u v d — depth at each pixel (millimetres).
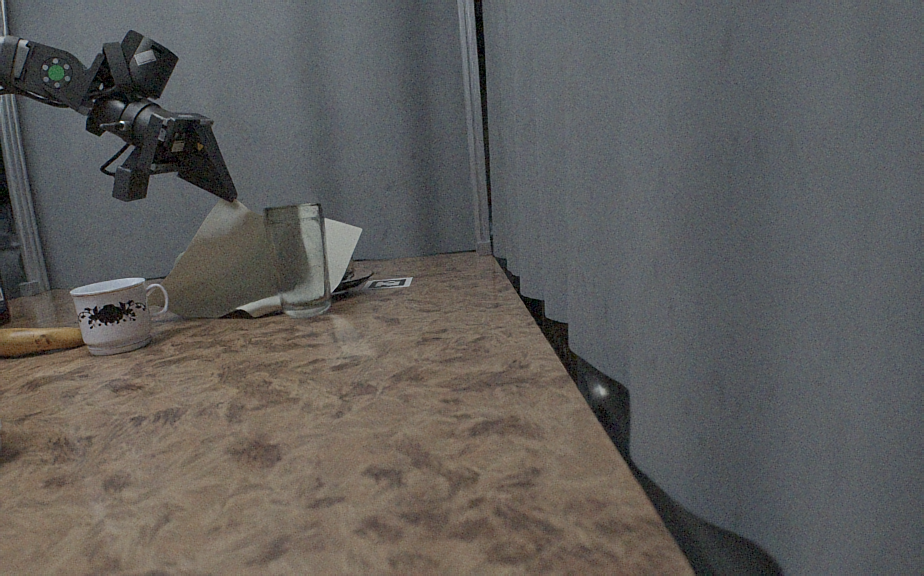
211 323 697
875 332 115
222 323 693
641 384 283
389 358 508
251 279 788
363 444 346
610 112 368
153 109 641
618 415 825
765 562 424
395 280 892
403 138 1091
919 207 99
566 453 317
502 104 809
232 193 668
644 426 285
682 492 257
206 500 292
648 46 242
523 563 230
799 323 189
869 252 119
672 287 242
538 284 684
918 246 100
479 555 237
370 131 1087
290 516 275
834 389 150
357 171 1116
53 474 325
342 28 1051
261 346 578
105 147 1072
